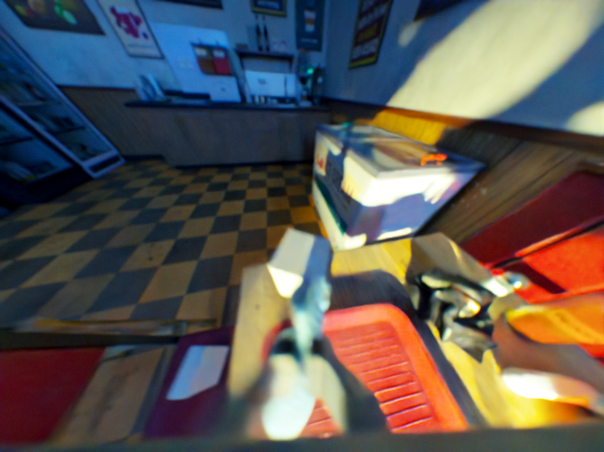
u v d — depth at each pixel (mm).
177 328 626
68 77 1809
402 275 354
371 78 1324
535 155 542
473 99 685
